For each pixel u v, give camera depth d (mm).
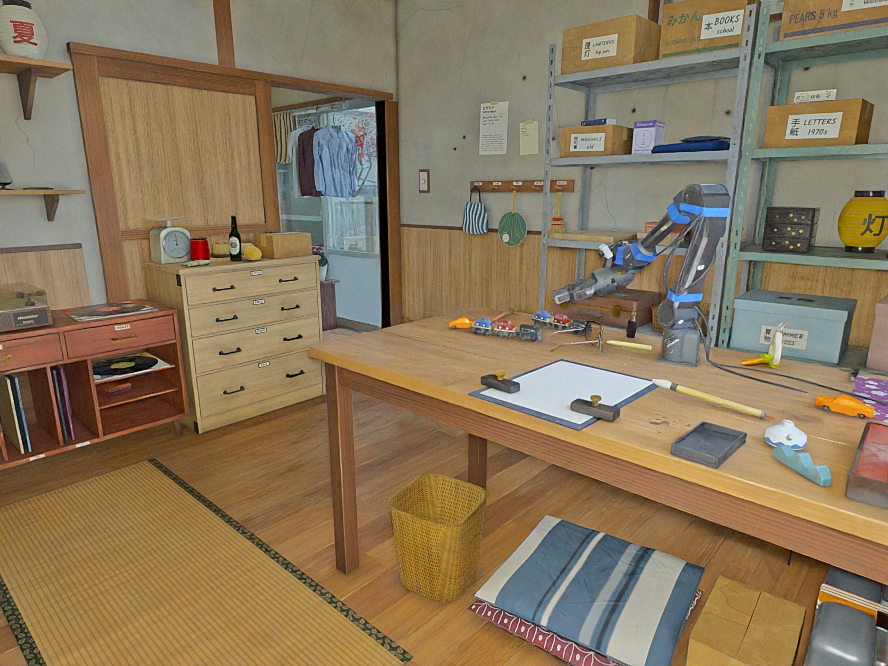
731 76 2536
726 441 943
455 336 1689
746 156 2195
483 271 3699
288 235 2944
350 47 3583
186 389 2748
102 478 2320
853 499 795
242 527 1979
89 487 2250
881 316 2036
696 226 1280
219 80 2981
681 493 970
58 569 1763
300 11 3294
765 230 2261
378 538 1922
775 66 2380
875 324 2053
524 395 1193
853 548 810
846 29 1959
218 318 2718
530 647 1463
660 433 1015
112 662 1415
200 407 2730
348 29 3550
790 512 817
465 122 3577
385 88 3840
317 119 4603
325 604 1611
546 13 3075
